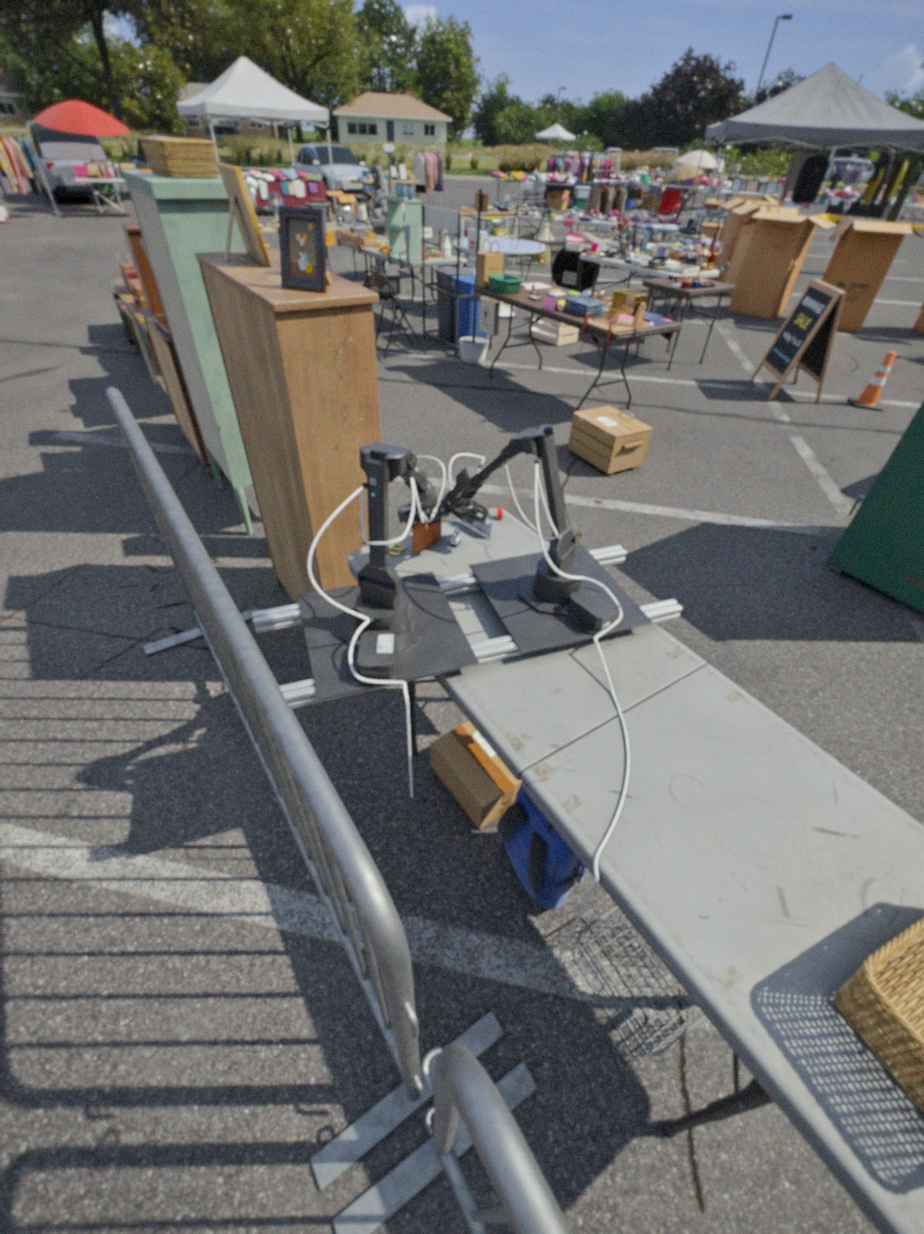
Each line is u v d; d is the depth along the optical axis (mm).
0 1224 1110
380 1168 1190
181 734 2024
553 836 1378
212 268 1663
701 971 850
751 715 1243
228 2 28401
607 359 5853
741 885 952
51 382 4721
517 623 1382
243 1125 1234
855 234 6610
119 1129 1221
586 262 7958
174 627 2458
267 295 1359
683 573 2920
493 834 1776
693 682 1314
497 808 1765
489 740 1194
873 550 2771
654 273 5888
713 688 1301
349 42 30913
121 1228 1112
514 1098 1276
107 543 2932
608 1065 1338
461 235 9434
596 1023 1402
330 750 1996
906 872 980
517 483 3628
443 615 1395
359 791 1875
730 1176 1201
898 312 8274
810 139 12339
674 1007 1434
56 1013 1376
